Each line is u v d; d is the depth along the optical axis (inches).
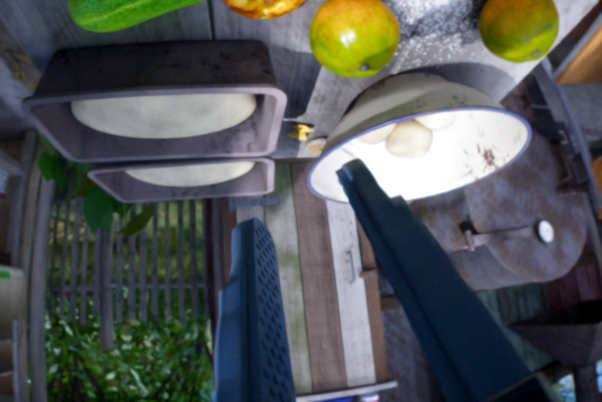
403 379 68.41
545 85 60.95
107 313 69.59
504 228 39.20
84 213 60.53
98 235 75.52
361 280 50.25
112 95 10.07
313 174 16.61
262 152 15.42
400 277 2.86
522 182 42.00
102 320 70.30
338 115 18.32
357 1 9.52
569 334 53.90
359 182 4.33
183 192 20.17
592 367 56.17
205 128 13.17
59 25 9.79
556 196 42.02
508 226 39.37
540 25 9.02
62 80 10.14
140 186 20.03
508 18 9.41
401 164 21.04
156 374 146.23
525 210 40.51
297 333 46.60
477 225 38.80
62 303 68.71
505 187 41.33
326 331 47.09
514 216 39.98
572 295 79.43
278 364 3.16
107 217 60.90
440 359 2.10
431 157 20.35
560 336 56.74
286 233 51.56
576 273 82.53
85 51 10.85
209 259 74.01
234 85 10.71
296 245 51.08
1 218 63.28
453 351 2.06
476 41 12.91
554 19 8.96
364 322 48.06
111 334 70.29
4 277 54.78
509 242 38.61
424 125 15.84
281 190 53.88
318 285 49.33
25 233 63.08
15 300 57.88
